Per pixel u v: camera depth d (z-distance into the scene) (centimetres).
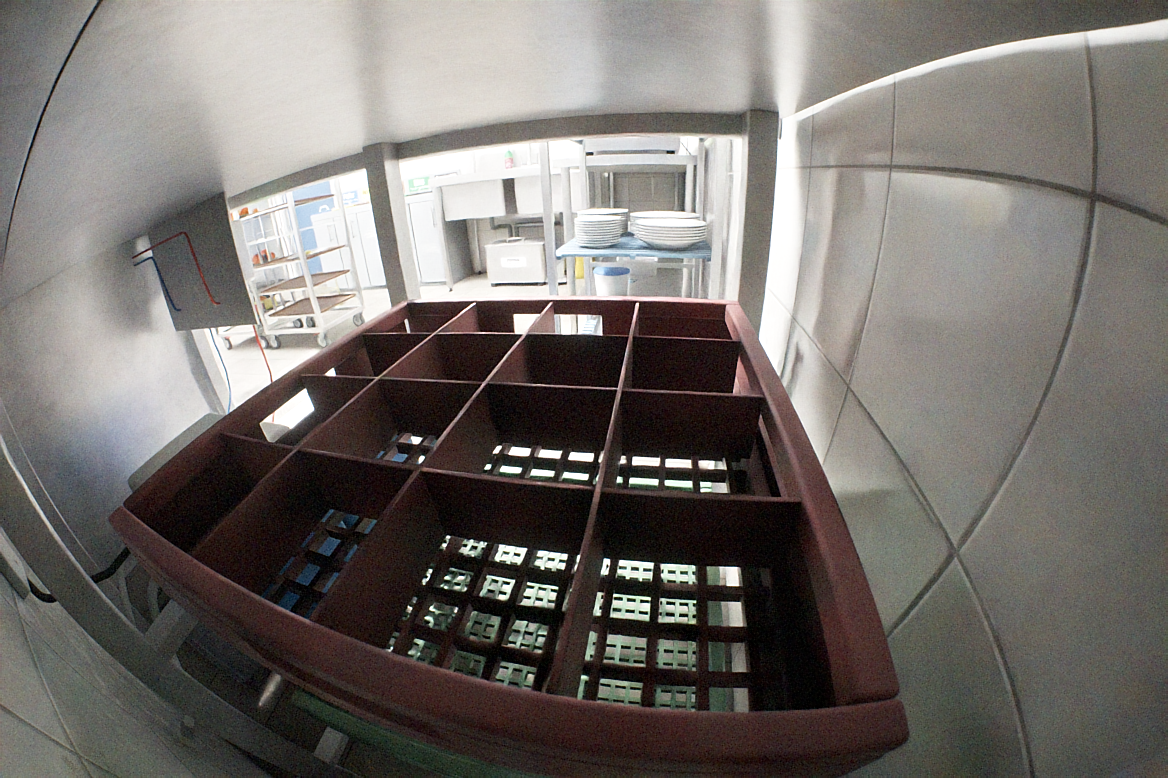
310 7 9.4
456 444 28.5
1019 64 8.1
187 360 77.9
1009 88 9.6
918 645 17.7
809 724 9.9
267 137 27.6
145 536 16.1
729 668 62.3
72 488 41.7
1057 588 8.5
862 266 30.4
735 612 67.5
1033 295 11.8
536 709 11.4
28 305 28.3
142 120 10.8
